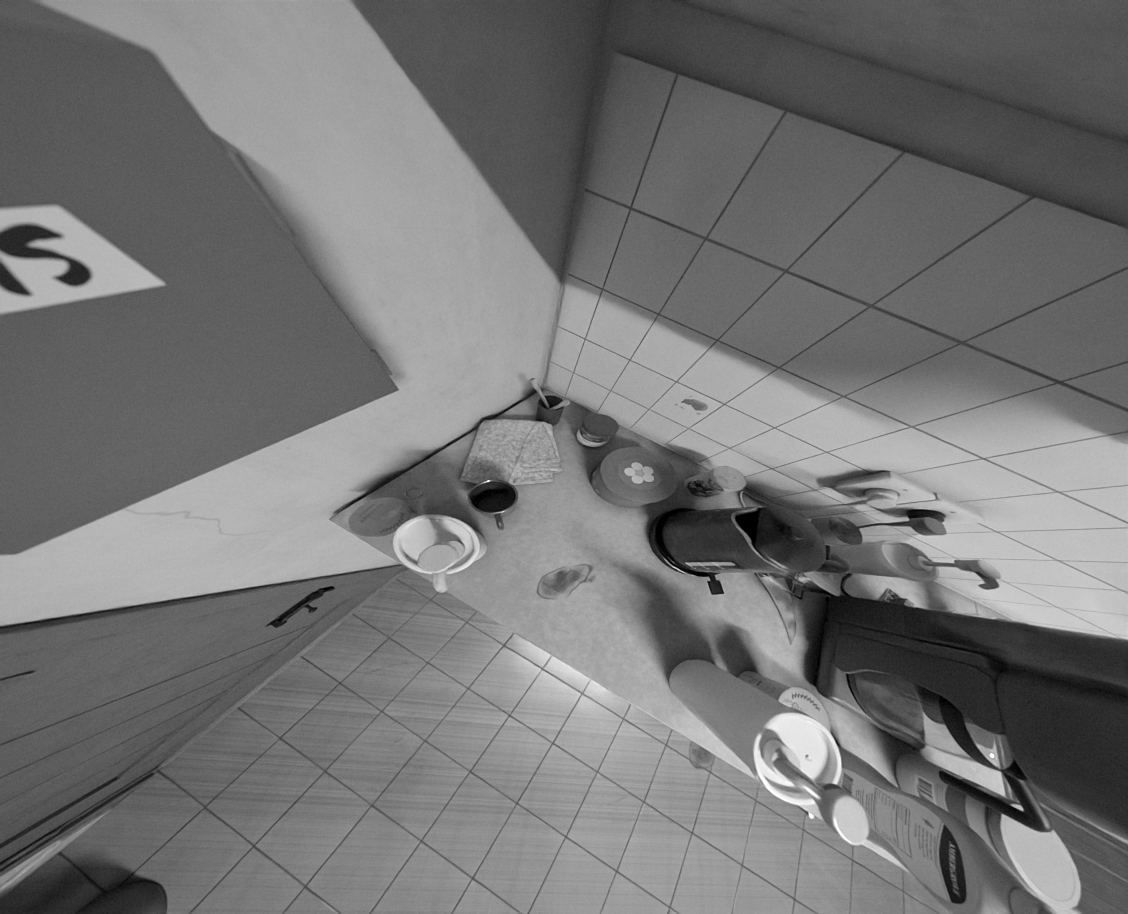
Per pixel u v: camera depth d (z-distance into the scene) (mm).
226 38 120
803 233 259
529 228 313
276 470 306
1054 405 275
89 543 226
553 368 617
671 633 433
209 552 324
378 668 942
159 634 370
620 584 460
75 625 259
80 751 450
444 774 839
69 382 116
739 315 344
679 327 395
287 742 813
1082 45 99
